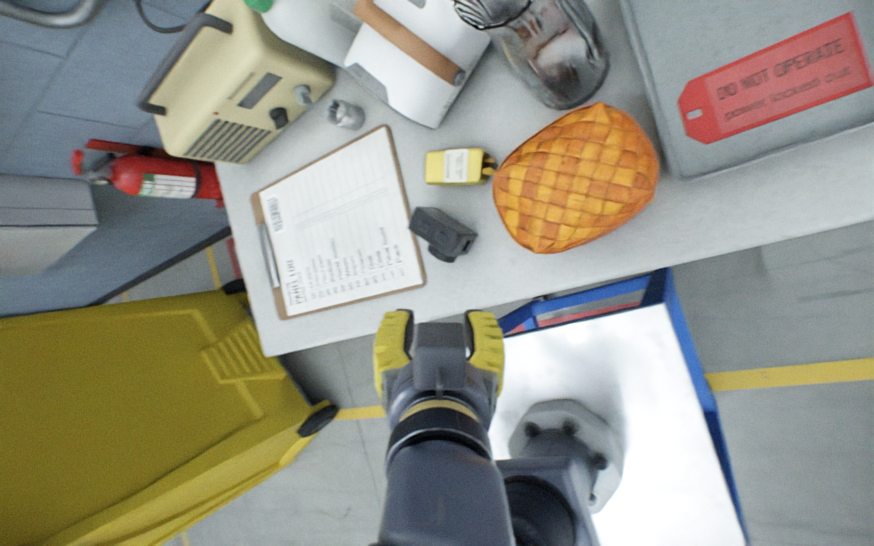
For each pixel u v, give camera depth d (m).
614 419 0.610
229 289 1.994
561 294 1.319
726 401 1.118
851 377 0.980
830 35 0.320
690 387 0.553
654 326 0.568
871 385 0.965
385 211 0.567
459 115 0.497
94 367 1.391
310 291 0.664
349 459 1.923
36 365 1.292
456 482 0.139
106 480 1.197
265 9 0.425
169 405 1.453
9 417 1.164
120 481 1.216
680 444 0.568
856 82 0.315
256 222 0.716
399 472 0.141
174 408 1.456
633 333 0.583
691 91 0.370
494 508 0.132
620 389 0.600
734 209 0.368
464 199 0.506
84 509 1.124
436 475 0.140
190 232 1.981
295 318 0.696
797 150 0.342
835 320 0.985
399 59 0.420
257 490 2.351
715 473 0.550
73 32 0.688
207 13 0.470
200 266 2.395
